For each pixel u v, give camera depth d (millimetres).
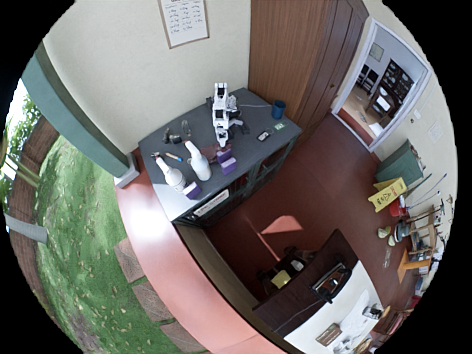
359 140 1739
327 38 321
